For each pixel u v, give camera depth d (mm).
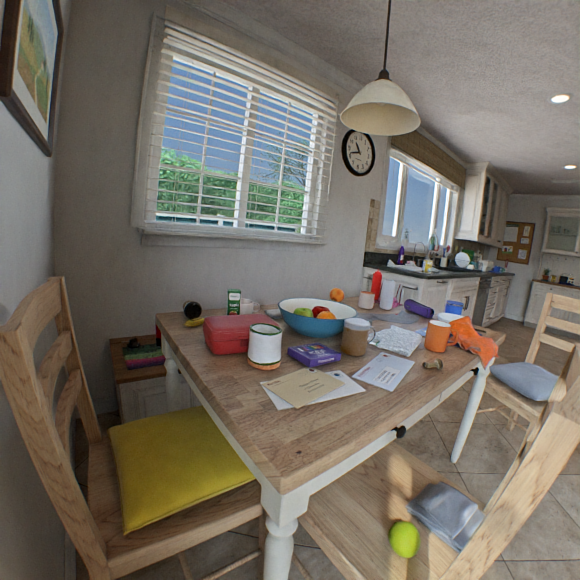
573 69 1363
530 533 880
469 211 3644
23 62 487
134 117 1230
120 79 1145
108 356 1376
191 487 539
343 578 744
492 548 268
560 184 3573
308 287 2217
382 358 815
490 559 268
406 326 1180
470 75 1685
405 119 993
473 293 3059
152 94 1239
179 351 733
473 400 1227
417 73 1794
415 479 697
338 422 502
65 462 355
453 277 2457
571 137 2181
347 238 2390
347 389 623
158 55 1204
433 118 2469
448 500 591
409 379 696
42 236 870
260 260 1895
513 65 1476
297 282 2137
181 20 1137
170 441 640
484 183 3465
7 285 507
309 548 842
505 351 3069
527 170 3330
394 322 1227
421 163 2924
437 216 3549
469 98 1981
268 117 1630
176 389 1024
